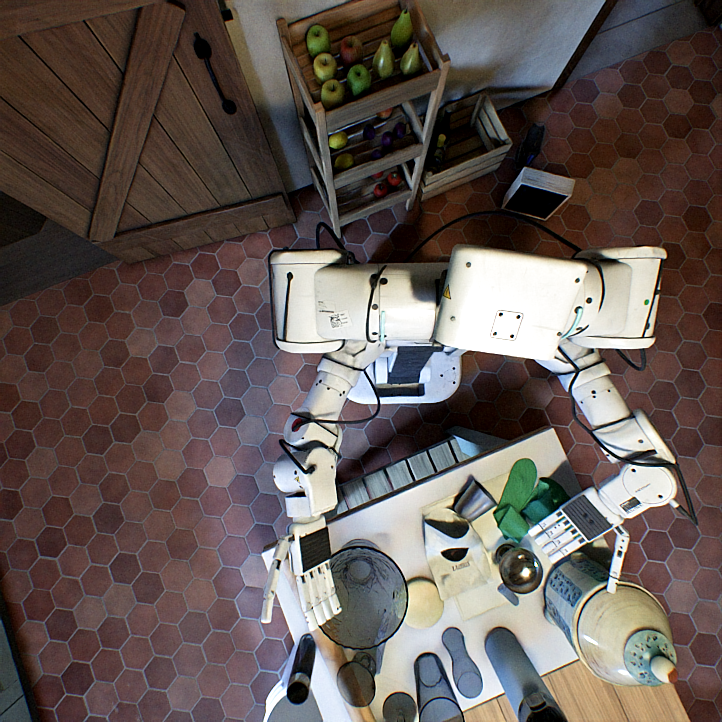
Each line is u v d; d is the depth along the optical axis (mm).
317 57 1098
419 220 1929
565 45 1718
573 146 1967
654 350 1858
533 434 948
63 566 1766
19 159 1130
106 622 1740
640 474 666
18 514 1791
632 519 1777
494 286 339
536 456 927
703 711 1692
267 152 1372
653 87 1999
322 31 1108
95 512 1791
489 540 906
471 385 1845
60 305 1892
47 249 1922
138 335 1875
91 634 1735
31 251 1921
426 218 1930
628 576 1752
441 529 909
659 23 2037
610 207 1933
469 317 353
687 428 1819
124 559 1768
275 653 1723
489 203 1938
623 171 1952
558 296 340
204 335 1874
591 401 739
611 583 725
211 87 1060
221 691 1708
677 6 2046
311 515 649
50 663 1723
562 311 346
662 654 656
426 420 1827
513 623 889
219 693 1708
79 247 1922
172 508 1791
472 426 1825
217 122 1183
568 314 351
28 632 1737
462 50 1504
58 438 1826
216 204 1600
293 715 1569
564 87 2001
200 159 1320
